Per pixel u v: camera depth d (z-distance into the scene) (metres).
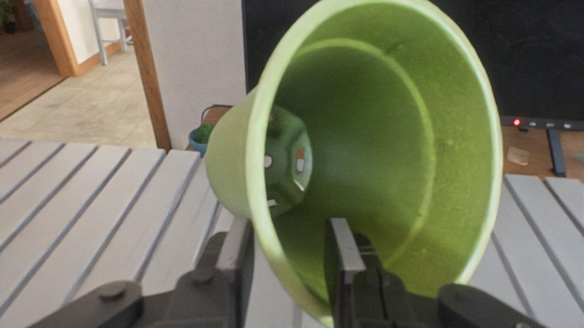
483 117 0.152
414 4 0.127
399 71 0.161
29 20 3.717
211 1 1.068
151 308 0.083
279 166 0.219
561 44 0.857
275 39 0.924
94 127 2.188
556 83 0.910
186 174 0.502
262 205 0.097
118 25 3.158
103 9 2.722
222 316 0.072
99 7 2.729
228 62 1.172
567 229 0.428
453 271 0.143
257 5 0.881
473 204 0.155
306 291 0.104
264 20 0.900
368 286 0.083
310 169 0.234
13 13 3.522
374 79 0.170
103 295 0.076
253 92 0.144
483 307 0.076
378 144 0.193
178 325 0.062
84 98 2.500
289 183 0.223
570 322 0.332
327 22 0.114
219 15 1.089
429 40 0.142
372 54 0.155
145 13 1.110
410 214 0.171
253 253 0.128
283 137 0.221
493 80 0.923
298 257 0.158
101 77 2.795
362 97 0.184
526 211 0.455
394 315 0.073
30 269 0.371
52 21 2.555
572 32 0.839
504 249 0.402
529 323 0.071
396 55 0.154
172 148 1.399
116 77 2.800
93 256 0.386
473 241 0.148
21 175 0.494
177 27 1.124
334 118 0.208
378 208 0.186
